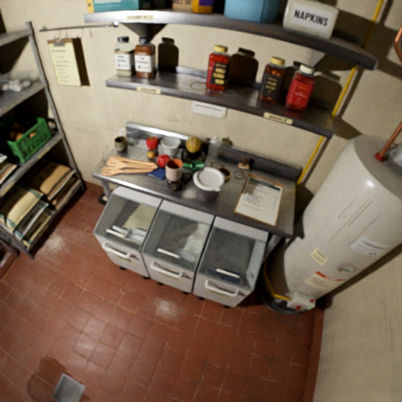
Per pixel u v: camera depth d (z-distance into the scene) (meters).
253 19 0.604
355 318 1.117
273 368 1.382
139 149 1.417
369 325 0.969
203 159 1.350
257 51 0.903
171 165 1.118
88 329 1.496
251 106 0.893
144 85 0.979
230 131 1.287
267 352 1.458
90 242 1.969
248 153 1.329
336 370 1.058
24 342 1.355
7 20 1.069
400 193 0.652
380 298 0.970
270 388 1.289
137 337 1.498
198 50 0.989
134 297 1.691
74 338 1.439
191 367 1.386
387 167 0.735
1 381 1.133
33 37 1.144
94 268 1.816
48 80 1.399
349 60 0.556
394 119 0.852
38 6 0.967
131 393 1.242
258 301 1.716
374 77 0.769
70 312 1.561
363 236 0.807
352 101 0.894
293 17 0.555
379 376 0.730
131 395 1.233
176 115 1.327
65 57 1.138
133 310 1.626
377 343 0.849
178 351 1.454
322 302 1.603
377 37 0.648
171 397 1.247
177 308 1.661
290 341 1.506
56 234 1.989
